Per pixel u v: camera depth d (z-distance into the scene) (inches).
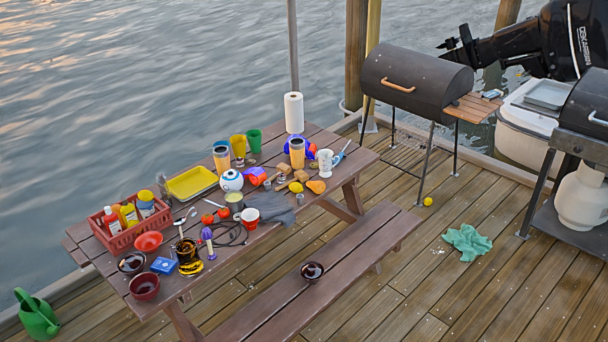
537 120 144.70
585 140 95.73
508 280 107.95
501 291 105.48
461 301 103.62
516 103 106.05
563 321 98.69
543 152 143.49
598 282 106.67
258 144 102.69
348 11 160.53
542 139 139.70
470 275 109.51
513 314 100.46
